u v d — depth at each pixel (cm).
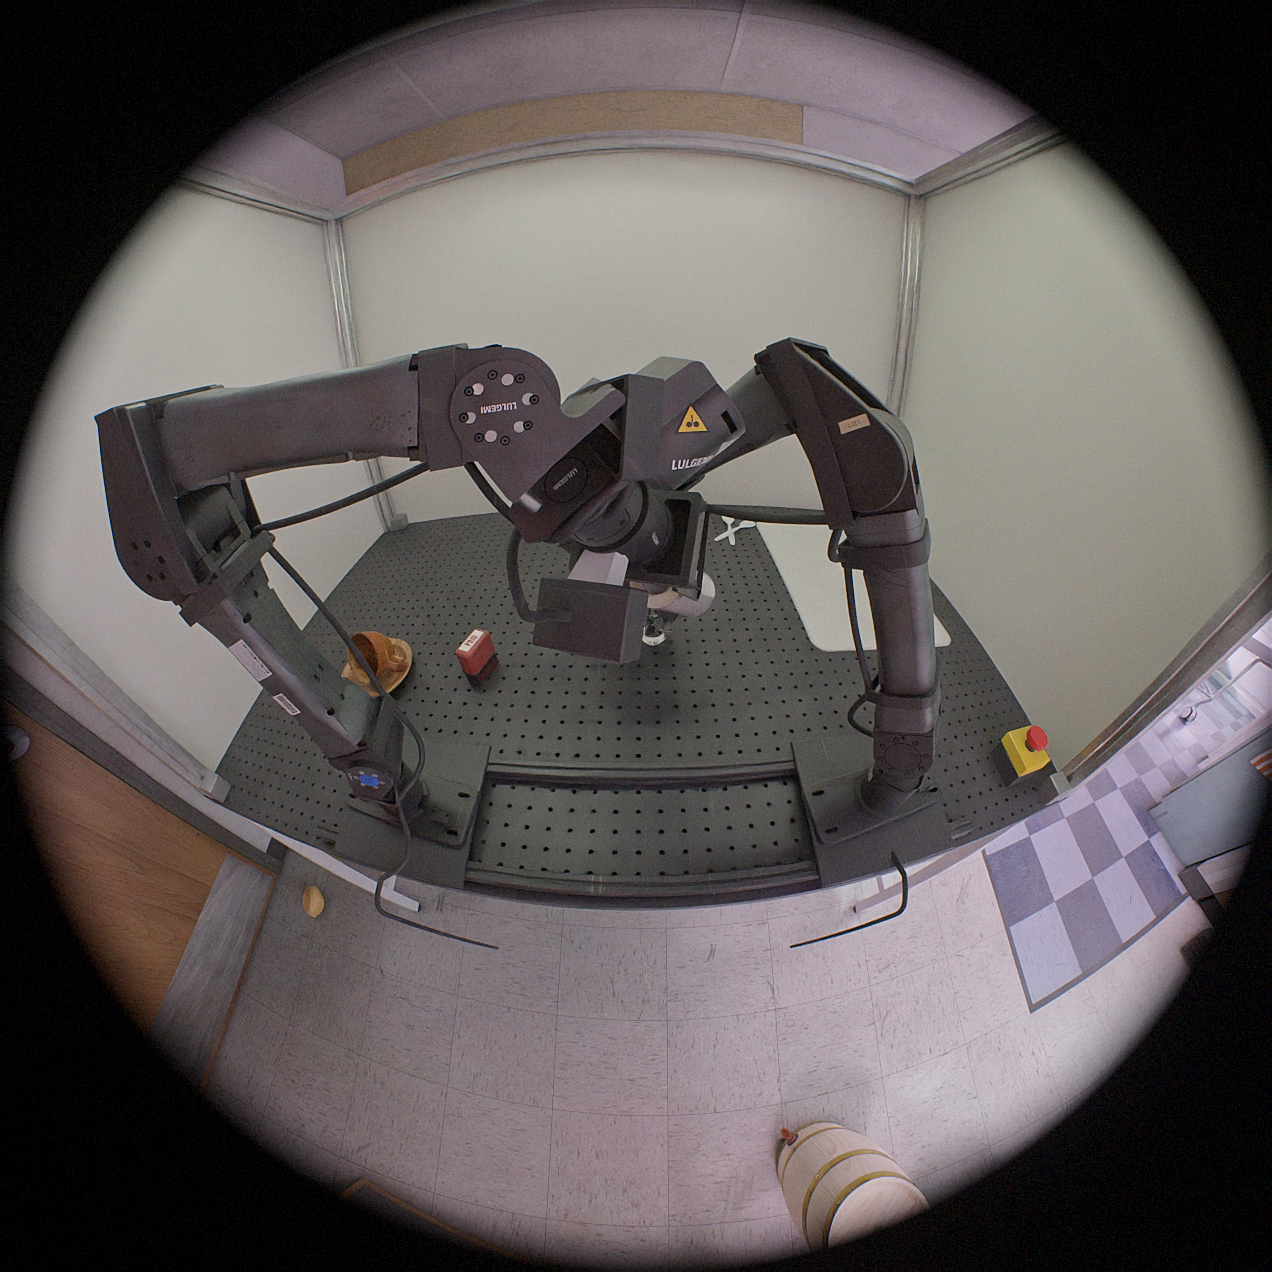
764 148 37.4
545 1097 49.8
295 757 43.4
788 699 53.8
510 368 14.3
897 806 34.0
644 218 53.3
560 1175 33.0
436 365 13.5
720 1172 33.6
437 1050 55.6
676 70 50.6
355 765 27.5
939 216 37.8
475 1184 28.3
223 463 11.5
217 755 39.1
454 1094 46.3
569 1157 36.9
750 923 92.1
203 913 49.1
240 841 72.7
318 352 56.0
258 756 42.1
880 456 19.1
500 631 65.7
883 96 45.0
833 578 75.9
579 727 51.2
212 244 20.9
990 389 46.0
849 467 20.8
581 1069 57.4
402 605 72.2
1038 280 25.9
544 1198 28.0
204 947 44.6
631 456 18.2
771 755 47.1
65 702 27.3
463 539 92.0
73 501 14.9
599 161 42.8
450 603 72.1
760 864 36.5
